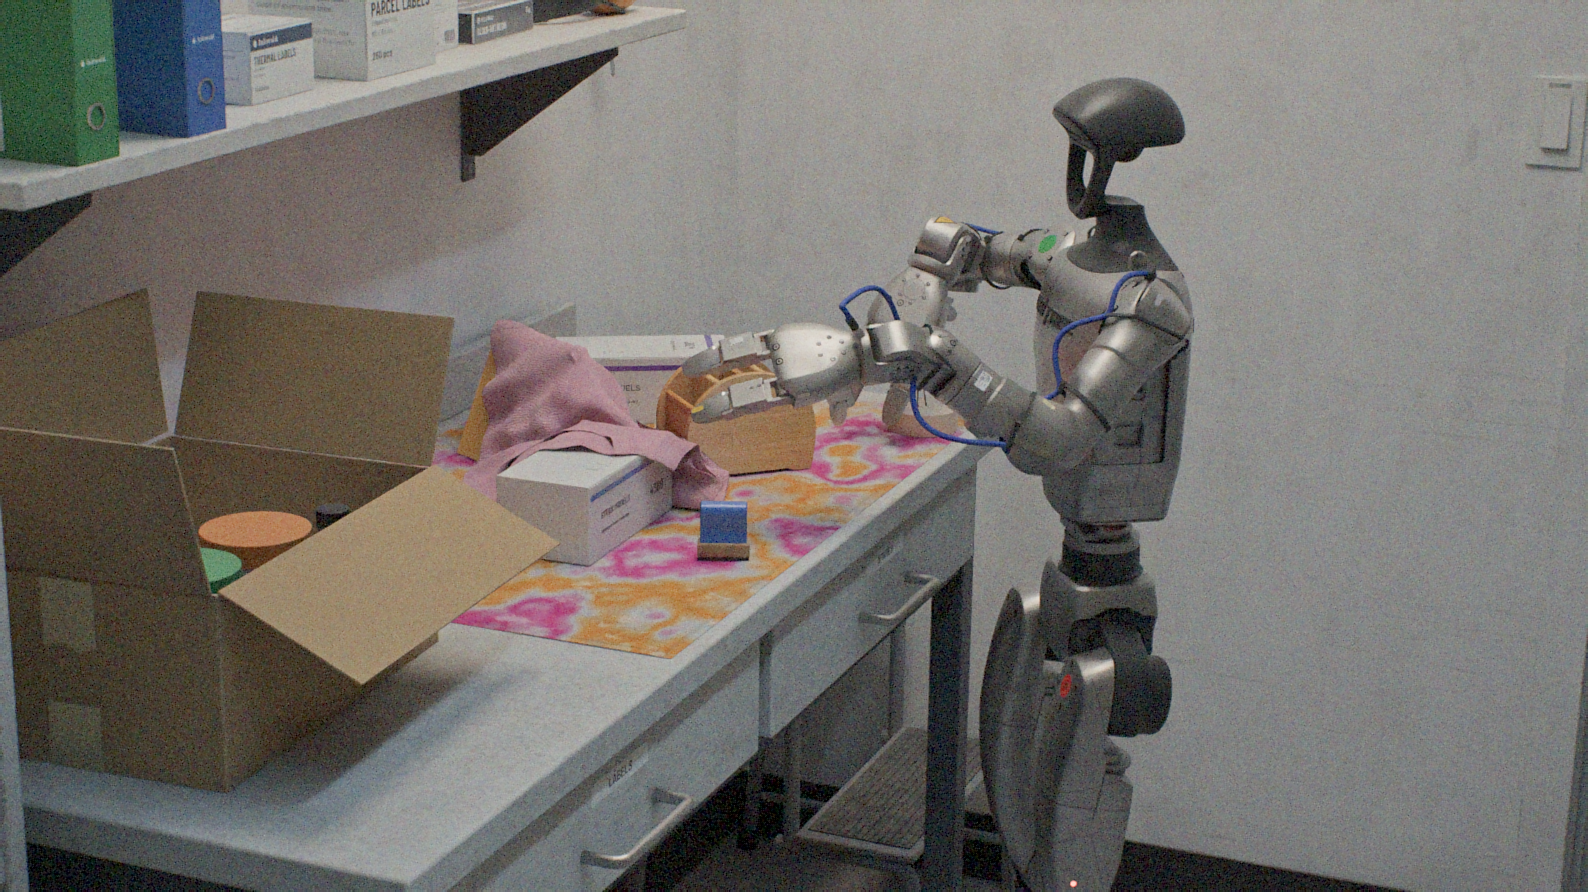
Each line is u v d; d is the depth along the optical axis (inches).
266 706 82.32
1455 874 145.07
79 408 89.95
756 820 159.35
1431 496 140.18
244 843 77.30
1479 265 136.10
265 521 86.55
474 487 109.38
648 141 139.57
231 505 94.80
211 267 104.02
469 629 94.62
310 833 78.02
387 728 85.76
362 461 92.45
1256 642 146.11
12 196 79.13
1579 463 136.23
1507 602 140.05
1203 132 139.92
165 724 80.74
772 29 147.94
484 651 92.54
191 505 95.39
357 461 92.52
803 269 150.98
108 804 79.79
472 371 122.32
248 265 106.38
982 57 143.60
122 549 78.92
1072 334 112.15
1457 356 137.74
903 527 113.44
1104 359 106.97
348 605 81.30
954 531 120.14
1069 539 117.19
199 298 95.34
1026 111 143.41
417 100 99.54
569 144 131.19
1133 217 112.81
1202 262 141.76
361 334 93.15
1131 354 107.17
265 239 107.29
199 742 80.48
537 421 110.94
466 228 122.57
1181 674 148.33
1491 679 141.46
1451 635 141.70
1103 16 140.41
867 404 123.98
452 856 77.37
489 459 111.14
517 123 120.21
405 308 118.31
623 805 89.79
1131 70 140.57
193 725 80.39
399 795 80.72
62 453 77.49
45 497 78.78
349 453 92.73
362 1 98.03
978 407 105.05
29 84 81.49
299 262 109.83
